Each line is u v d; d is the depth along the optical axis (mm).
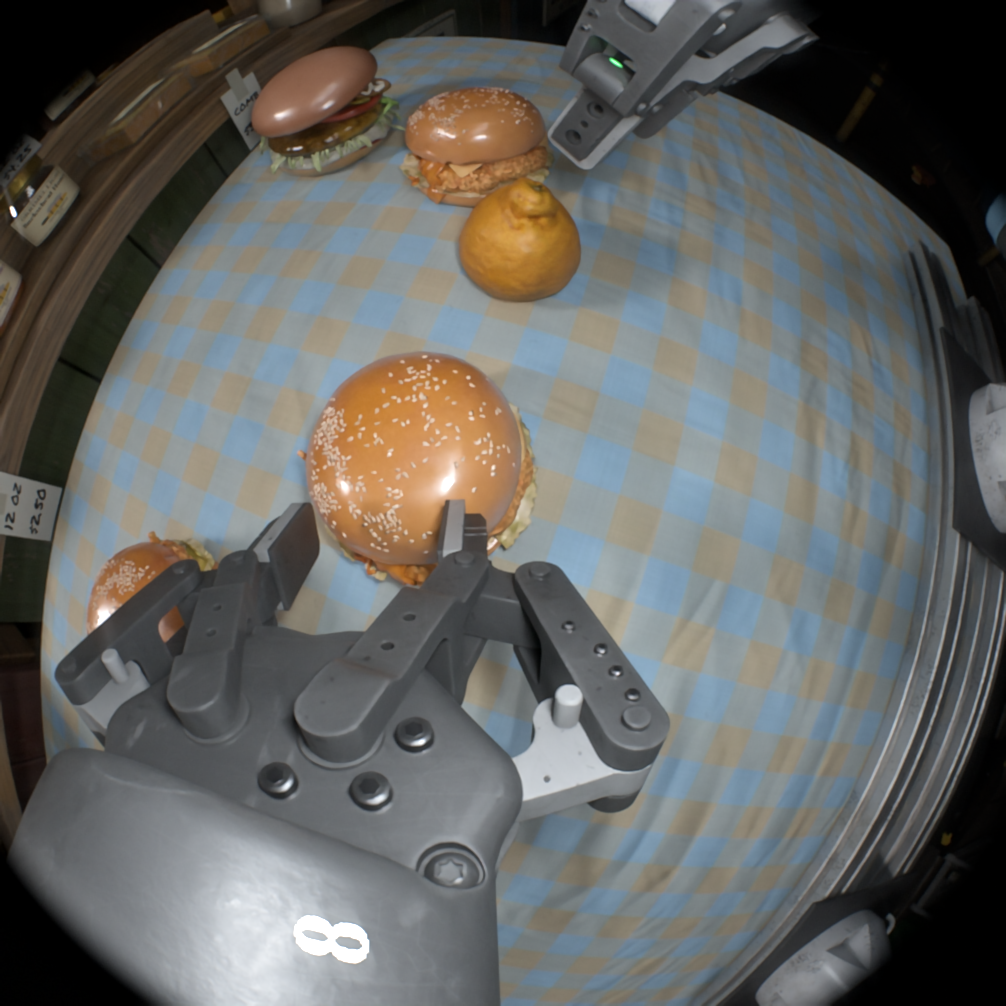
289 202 277
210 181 320
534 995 185
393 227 266
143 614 85
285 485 243
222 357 257
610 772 64
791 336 247
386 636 79
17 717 222
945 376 211
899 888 133
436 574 108
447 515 139
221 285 267
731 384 243
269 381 253
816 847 195
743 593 226
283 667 78
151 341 264
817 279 254
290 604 130
